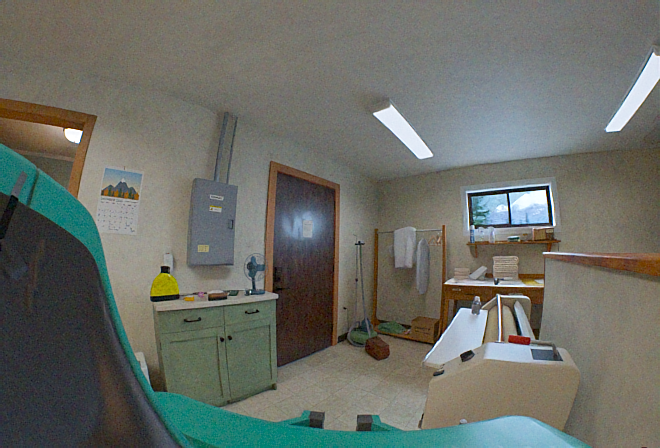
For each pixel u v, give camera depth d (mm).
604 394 195
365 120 1897
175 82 1238
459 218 2811
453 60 1052
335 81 1392
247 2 738
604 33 396
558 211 1893
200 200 1516
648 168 991
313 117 1876
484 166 2589
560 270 680
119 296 1107
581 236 1679
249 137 1955
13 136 991
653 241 962
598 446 134
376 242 3387
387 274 3506
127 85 1103
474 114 1572
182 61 1057
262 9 793
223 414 81
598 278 343
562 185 1864
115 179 1115
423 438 68
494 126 1680
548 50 714
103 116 1008
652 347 105
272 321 1683
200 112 1583
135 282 1203
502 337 574
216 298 1370
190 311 1216
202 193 1529
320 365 2159
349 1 761
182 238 1490
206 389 1212
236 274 1818
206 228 1547
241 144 1892
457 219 2829
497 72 1044
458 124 1774
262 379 1560
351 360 2279
